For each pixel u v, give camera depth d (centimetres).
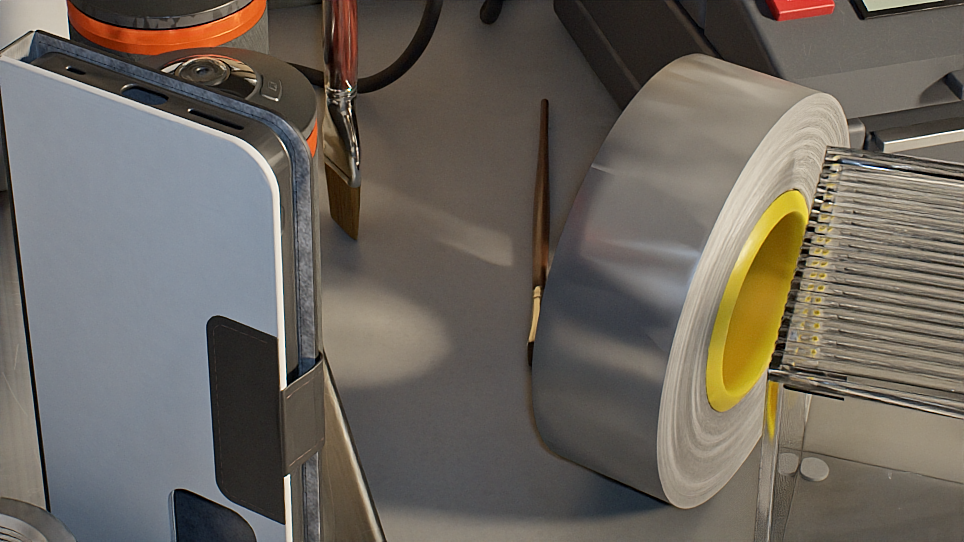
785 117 66.9
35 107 50.3
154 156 48.9
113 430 54.7
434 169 89.9
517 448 74.6
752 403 73.1
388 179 89.2
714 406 69.3
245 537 56.4
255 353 50.2
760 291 73.7
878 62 76.7
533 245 84.5
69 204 51.4
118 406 54.1
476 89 95.6
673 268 63.9
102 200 50.6
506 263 84.2
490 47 98.9
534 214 86.2
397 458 74.1
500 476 73.4
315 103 57.1
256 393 50.9
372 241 85.3
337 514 60.7
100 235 51.3
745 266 67.2
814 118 69.6
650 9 87.5
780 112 66.8
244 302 49.6
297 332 51.4
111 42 61.7
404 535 70.8
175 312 51.2
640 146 66.1
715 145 65.6
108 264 51.6
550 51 98.7
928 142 78.0
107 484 56.0
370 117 93.4
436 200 87.9
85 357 53.9
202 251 49.6
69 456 56.3
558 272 65.6
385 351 79.2
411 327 80.5
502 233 85.9
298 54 98.0
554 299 65.7
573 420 67.0
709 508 72.2
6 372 65.9
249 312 49.7
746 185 65.5
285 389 50.5
